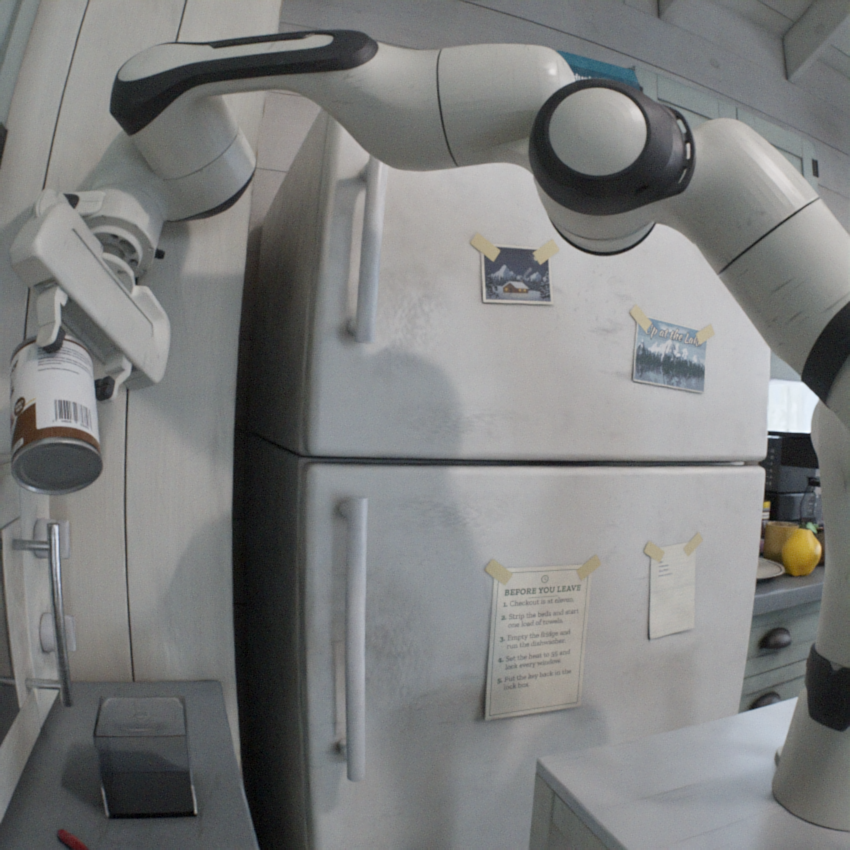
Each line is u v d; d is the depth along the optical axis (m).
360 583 0.696
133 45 0.661
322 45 0.491
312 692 0.734
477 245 0.813
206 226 0.716
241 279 0.737
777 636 1.289
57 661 0.482
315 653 0.735
